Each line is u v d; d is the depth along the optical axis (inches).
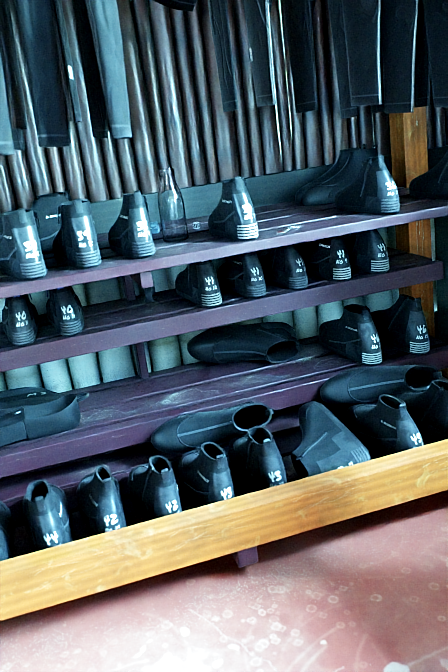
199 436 63.35
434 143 82.84
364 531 57.47
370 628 47.00
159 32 70.44
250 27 52.82
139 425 64.98
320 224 60.62
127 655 47.50
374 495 54.66
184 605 51.62
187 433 63.37
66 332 63.10
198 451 62.26
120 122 45.51
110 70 44.36
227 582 53.51
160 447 63.67
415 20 53.95
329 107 77.56
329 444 59.00
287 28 63.06
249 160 76.51
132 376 79.23
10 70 47.81
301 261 68.14
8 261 55.27
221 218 60.00
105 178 72.94
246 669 44.96
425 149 75.57
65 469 67.21
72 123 70.43
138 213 55.46
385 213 60.86
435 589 49.80
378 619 47.70
